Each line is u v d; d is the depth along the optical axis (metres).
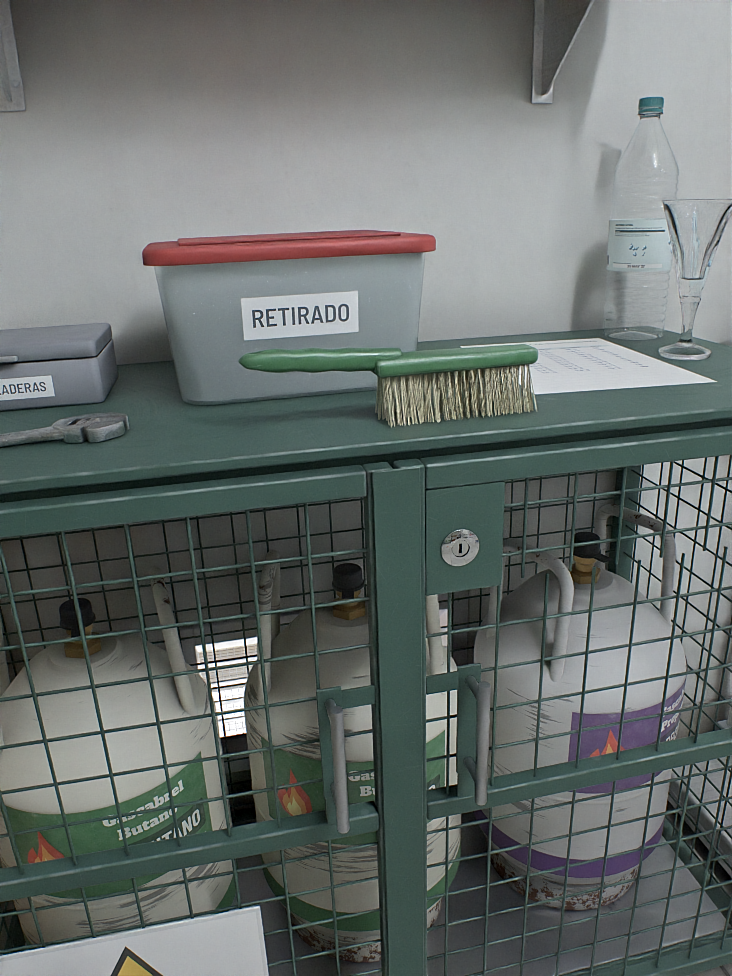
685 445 0.699
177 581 1.134
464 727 0.755
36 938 0.919
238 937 0.780
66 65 0.899
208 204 0.989
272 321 0.761
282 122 0.975
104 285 0.995
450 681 0.731
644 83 1.060
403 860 0.793
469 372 0.705
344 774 0.687
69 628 0.881
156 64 0.920
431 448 0.658
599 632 0.974
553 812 1.018
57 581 1.119
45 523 0.590
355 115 0.992
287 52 0.948
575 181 1.087
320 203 1.020
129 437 0.687
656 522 1.036
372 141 1.008
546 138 1.057
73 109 0.917
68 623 0.881
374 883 0.953
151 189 0.968
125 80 0.919
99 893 0.862
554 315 1.151
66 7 0.879
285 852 0.977
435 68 0.993
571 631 0.980
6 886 0.698
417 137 1.019
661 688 0.966
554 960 1.035
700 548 1.367
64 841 0.830
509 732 1.021
